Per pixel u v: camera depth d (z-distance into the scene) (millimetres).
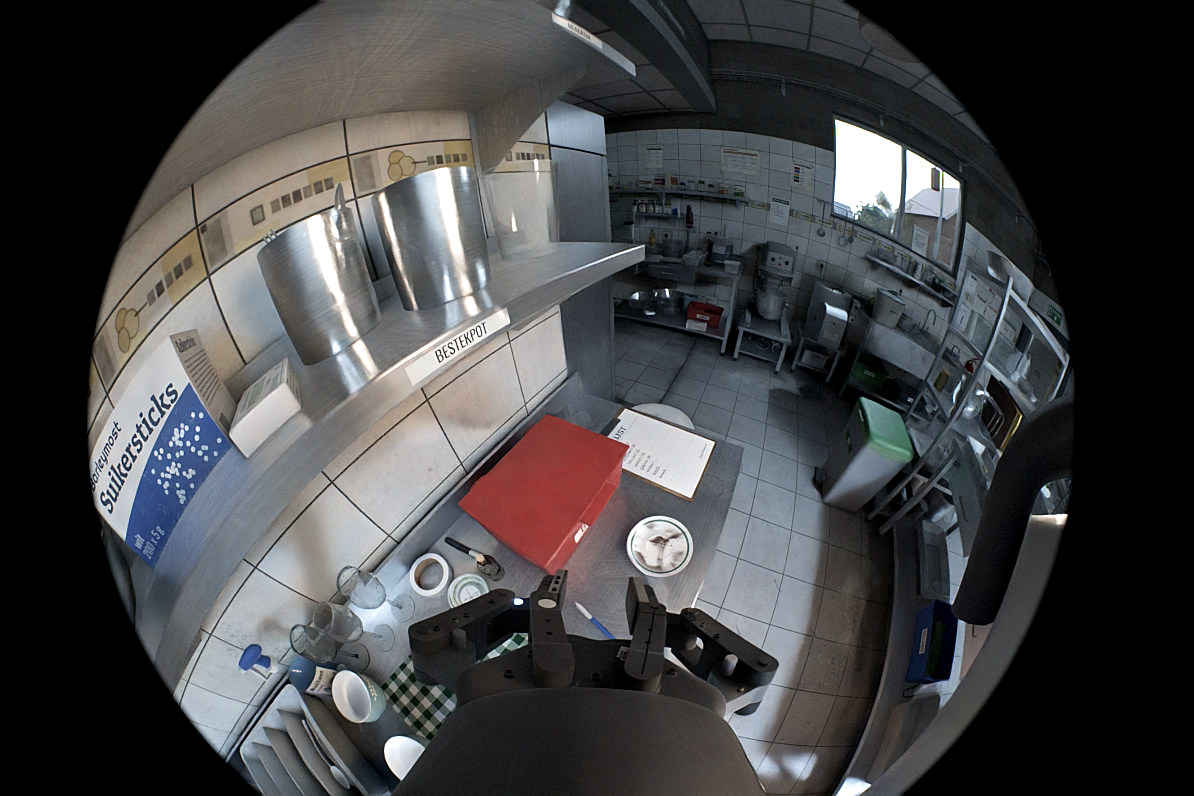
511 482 560
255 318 190
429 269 229
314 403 147
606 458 589
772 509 1464
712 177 2100
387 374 167
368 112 160
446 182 185
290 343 246
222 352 154
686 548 539
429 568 543
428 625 75
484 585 502
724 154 1841
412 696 312
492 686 54
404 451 497
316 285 166
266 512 99
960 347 1111
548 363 828
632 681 57
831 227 1692
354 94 101
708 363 2691
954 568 587
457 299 264
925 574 578
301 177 153
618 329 3368
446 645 73
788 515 1410
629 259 412
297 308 164
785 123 1218
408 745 210
